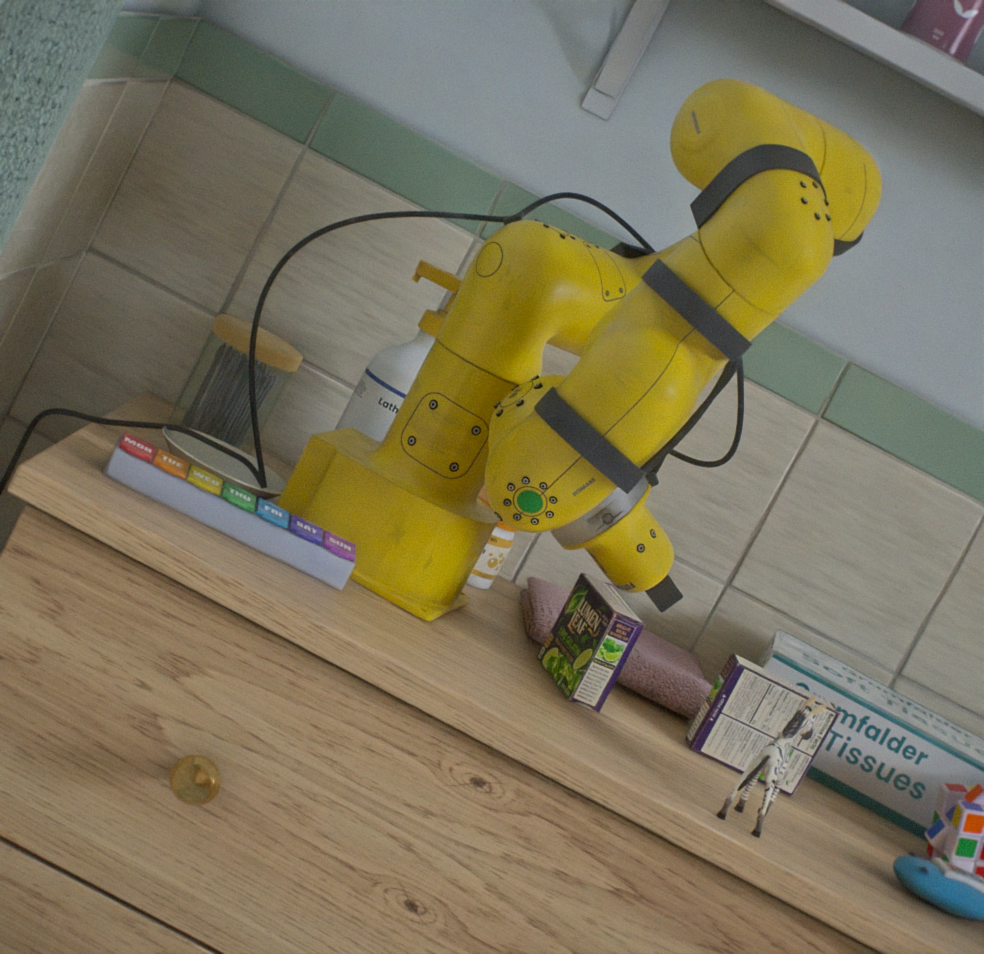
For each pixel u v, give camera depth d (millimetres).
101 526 1856
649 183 2223
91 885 1914
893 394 2224
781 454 2238
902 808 2122
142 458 1927
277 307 2252
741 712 2023
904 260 2216
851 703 2119
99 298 2262
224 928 1903
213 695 1880
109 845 1901
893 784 2121
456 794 1876
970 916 1937
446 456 2011
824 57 2198
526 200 2224
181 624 1874
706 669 2268
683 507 2250
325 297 2248
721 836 1854
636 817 1857
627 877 1876
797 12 2048
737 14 2199
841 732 2122
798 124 1893
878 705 2134
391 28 2221
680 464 2245
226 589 1856
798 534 2246
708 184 1865
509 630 2100
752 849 1855
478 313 1997
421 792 1878
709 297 1845
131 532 1855
